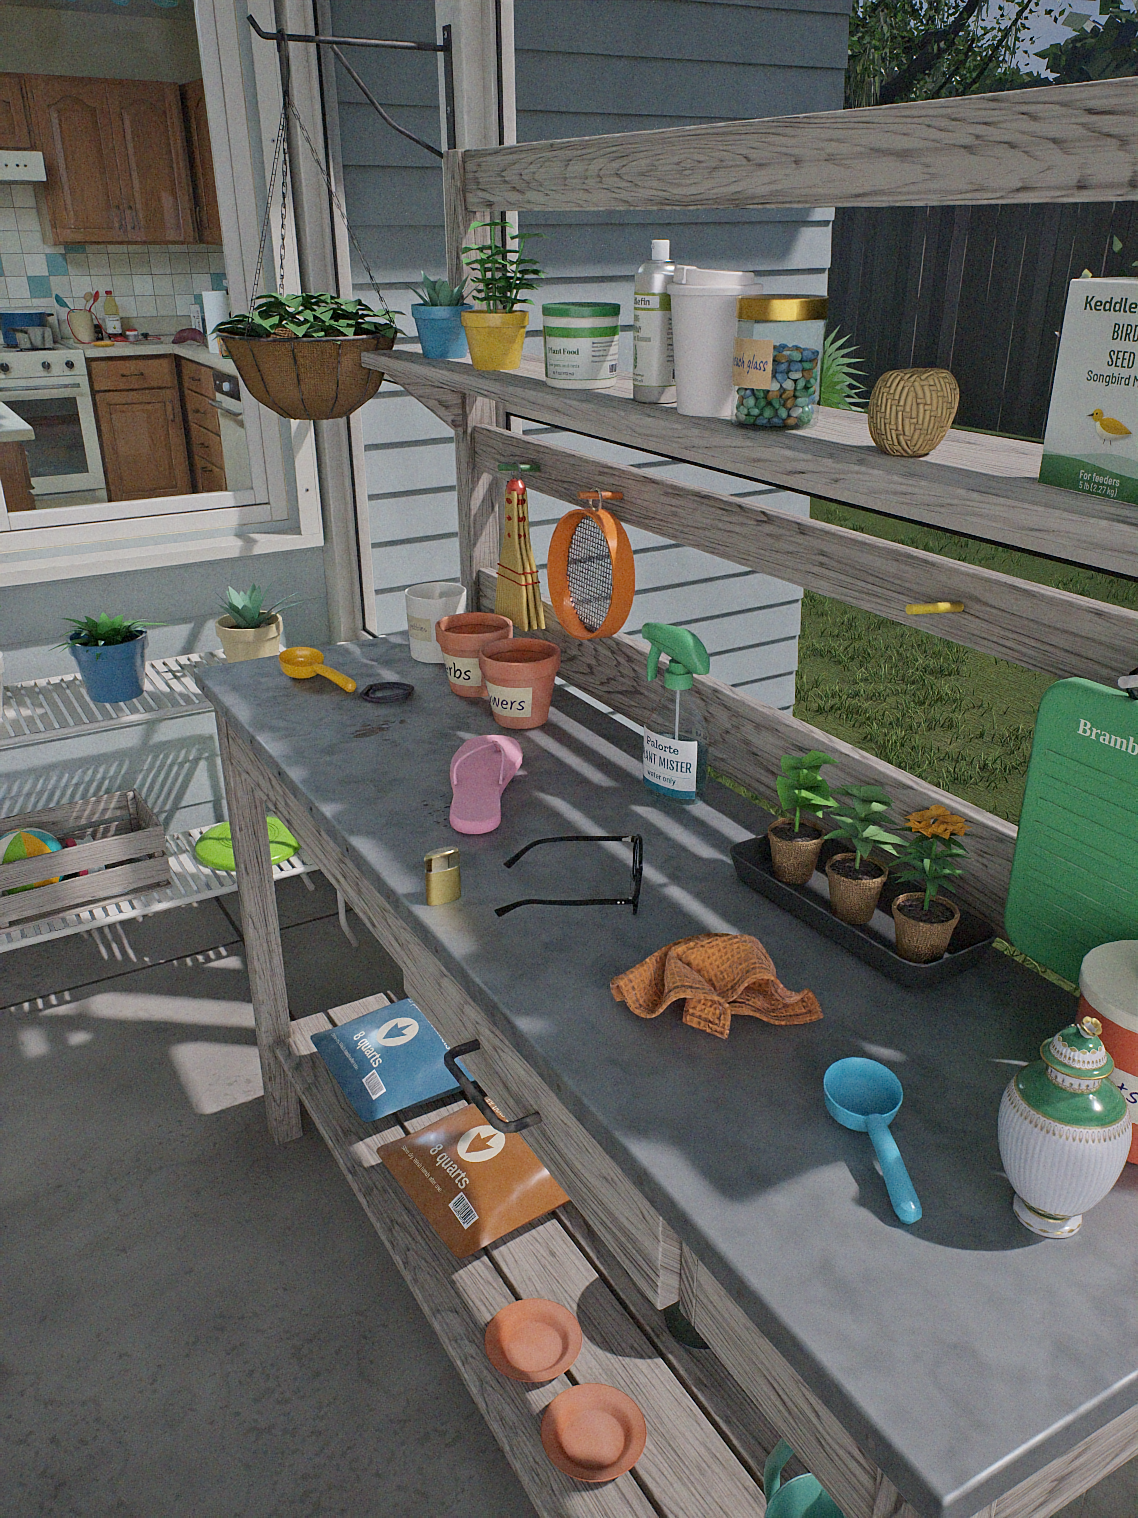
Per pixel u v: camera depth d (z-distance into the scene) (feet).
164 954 9.157
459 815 4.541
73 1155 7.216
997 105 3.248
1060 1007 3.524
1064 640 3.405
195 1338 6.044
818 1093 3.180
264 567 9.257
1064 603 3.380
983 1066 3.281
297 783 4.944
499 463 6.114
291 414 6.228
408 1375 5.840
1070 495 2.862
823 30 10.048
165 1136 7.353
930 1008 3.519
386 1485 5.349
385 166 8.683
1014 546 3.917
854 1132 3.046
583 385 4.645
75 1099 7.669
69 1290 6.322
